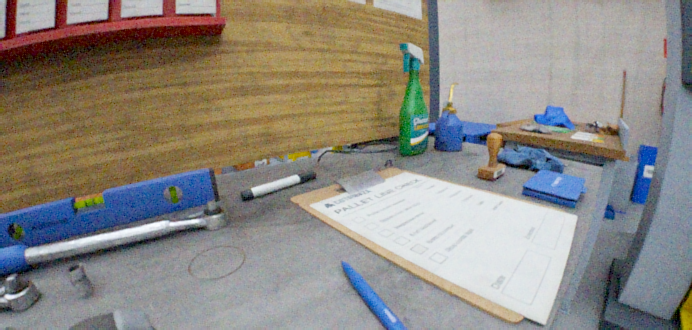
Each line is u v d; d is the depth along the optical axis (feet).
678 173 1.923
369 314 0.542
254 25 1.543
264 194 1.299
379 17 2.157
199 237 0.868
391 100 2.439
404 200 1.154
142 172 1.291
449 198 1.148
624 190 5.589
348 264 0.695
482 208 1.022
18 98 0.716
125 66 1.111
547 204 1.022
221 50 1.454
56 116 0.896
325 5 1.821
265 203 1.192
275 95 1.751
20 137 0.758
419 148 2.031
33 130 0.810
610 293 2.887
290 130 1.878
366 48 2.143
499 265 0.653
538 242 0.732
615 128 3.180
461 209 1.029
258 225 0.977
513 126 4.077
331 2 1.845
